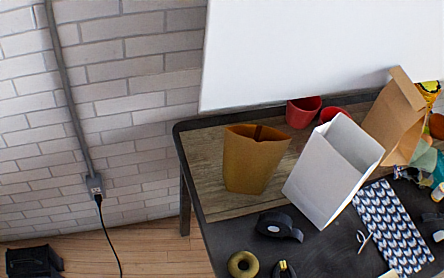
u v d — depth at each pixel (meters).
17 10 0.666
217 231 0.835
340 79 0.938
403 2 0.776
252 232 0.843
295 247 0.826
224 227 0.844
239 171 0.840
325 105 1.174
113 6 0.757
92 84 0.909
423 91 1.101
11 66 0.768
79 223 1.433
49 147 1.030
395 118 0.951
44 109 0.912
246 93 0.867
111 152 1.145
